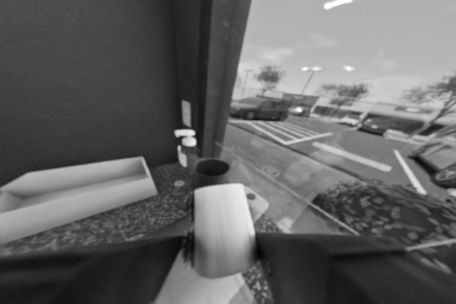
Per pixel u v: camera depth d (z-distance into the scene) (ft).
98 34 0.927
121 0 0.891
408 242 1.108
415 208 1.308
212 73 1.052
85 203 0.624
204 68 1.042
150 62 1.189
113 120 1.314
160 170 1.149
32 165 1.181
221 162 1.004
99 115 1.225
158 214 0.764
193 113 1.405
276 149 9.347
